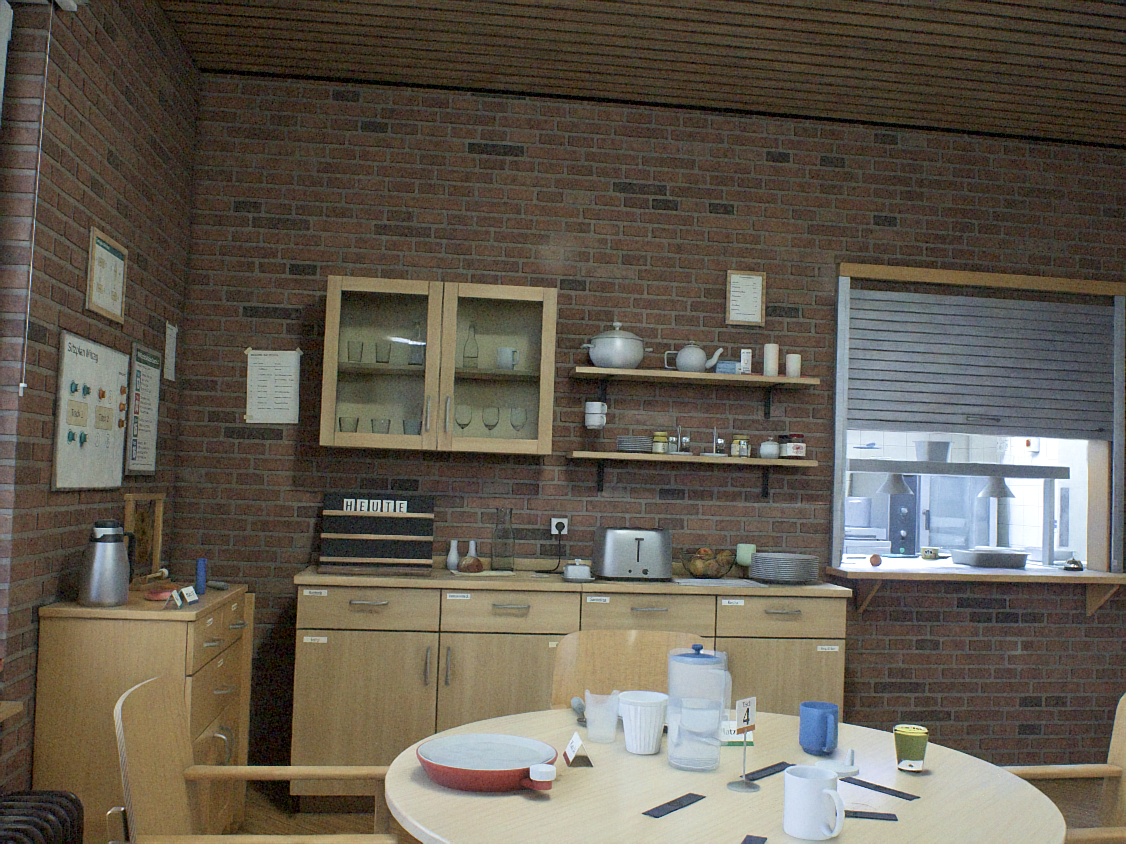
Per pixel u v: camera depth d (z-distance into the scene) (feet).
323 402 13.017
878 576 13.930
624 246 14.554
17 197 8.580
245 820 11.999
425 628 12.430
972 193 15.245
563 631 12.629
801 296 14.833
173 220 12.978
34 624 9.021
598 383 14.428
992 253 15.229
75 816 7.849
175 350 13.386
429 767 5.814
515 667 12.538
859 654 14.699
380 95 14.234
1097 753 15.074
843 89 13.778
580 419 14.362
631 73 13.538
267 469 13.822
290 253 13.989
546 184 14.460
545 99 14.512
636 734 6.680
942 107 14.254
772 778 6.222
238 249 13.905
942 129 15.397
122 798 9.086
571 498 14.312
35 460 8.906
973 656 14.903
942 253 15.129
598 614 12.690
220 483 13.743
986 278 15.020
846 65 12.988
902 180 15.108
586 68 13.428
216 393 13.797
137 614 9.150
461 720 12.431
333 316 13.081
